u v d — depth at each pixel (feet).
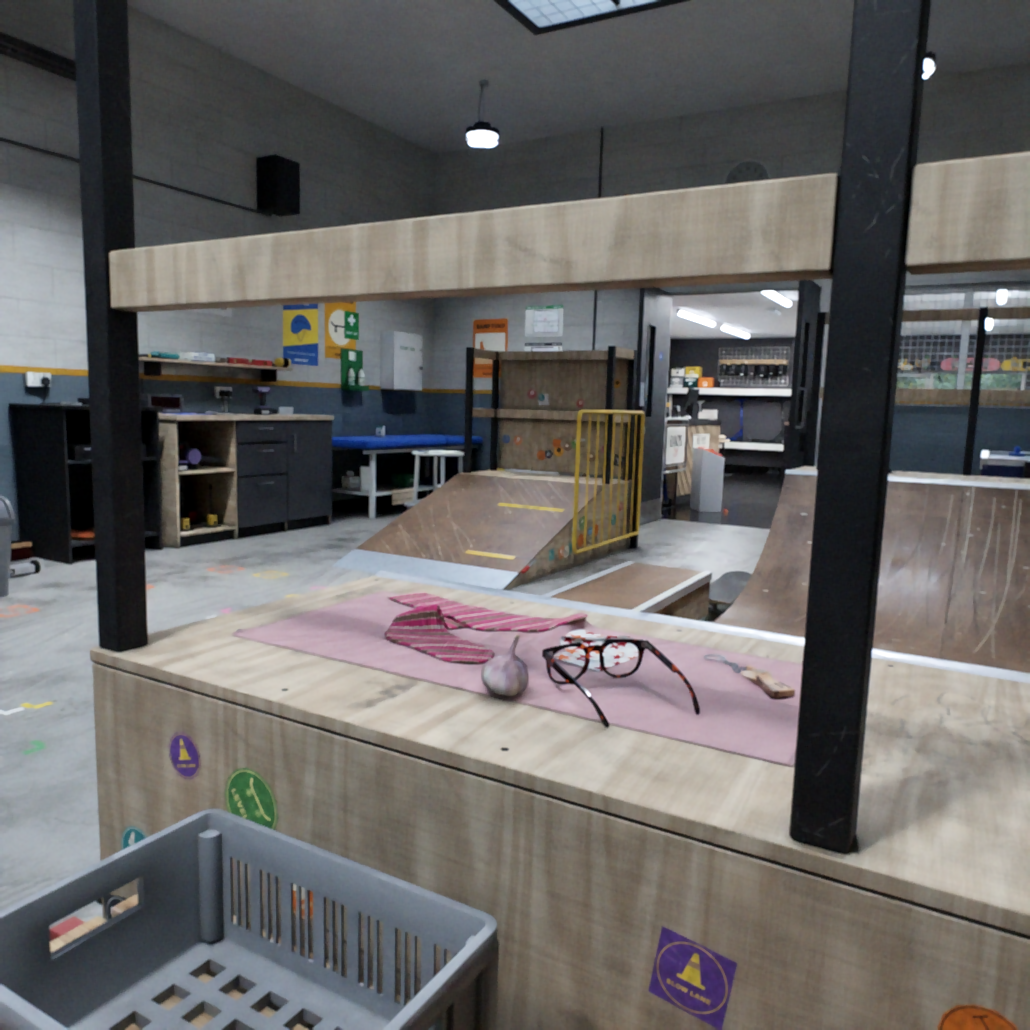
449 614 4.027
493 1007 2.234
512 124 24.741
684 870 2.192
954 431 20.932
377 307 25.950
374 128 25.070
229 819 2.733
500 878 2.500
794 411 20.725
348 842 2.809
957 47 18.730
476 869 2.543
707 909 2.170
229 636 3.686
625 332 25.095
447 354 28.435
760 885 2.090
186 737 3.190
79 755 7.640
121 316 3.272
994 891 1.871
